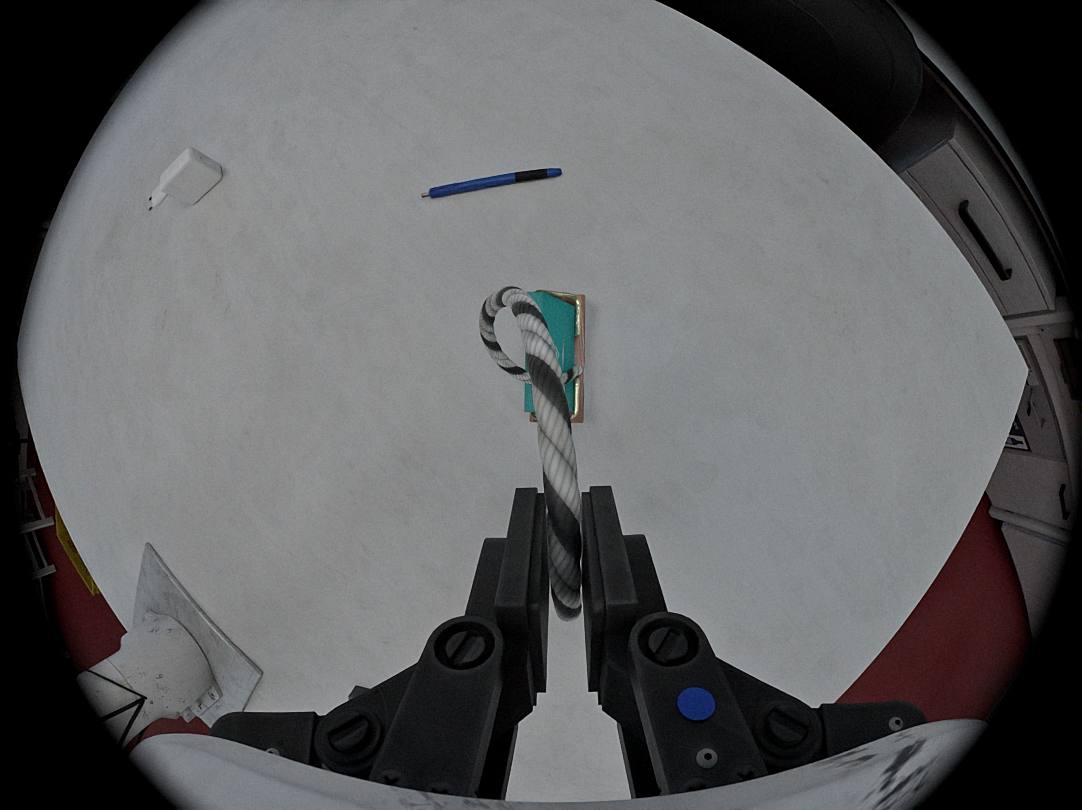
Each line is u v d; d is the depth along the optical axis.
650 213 0.337
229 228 0.363
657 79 0.326
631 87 0.329
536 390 0.093
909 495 0.333
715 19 0.355
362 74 0.344
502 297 0.144
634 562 0.076
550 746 0.373
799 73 0.357
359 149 0.349
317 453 0.369
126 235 0.377
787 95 0.317
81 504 0.413
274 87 0.350
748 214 0.330
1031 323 0.464
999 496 1.018
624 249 0.340
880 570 0.340
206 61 0.354
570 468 0.087
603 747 0.370
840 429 0.336
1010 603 1.130
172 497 0.388
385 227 0.352
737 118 0.324
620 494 0.352
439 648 0.054
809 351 0.334
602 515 0.080
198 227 0.366
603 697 0.058
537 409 0.091
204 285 0.369
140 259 0.376
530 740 0.374
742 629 0.352
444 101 0.341
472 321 0.352
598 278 0.343
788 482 0.342
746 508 0.346
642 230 0.338
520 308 0.116
